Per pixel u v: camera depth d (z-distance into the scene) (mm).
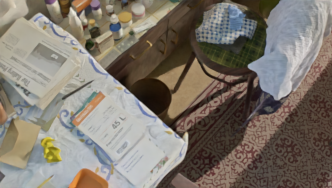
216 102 2095
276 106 1873
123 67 1691
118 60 1564
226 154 1974
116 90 1264
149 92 2003
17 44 1238
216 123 2044
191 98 2107
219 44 1685
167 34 1847
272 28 1493
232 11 1681
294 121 2063
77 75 1282
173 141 1198
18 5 1439
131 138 1188
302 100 2119
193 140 2000
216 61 1679
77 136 1193
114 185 1133
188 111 2068
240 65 1671
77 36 1566
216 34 1650
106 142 1179
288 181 1920
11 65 1204
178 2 1693
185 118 2050
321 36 1325
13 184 1118
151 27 1632
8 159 1143
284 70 1229
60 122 1210
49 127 1199
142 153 1176
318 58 2242
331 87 2162
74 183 1111
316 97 2130
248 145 1998
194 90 2127
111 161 1156
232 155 1972
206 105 2086
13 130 1177
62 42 1334
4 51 1225
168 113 2065
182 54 2221
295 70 1356
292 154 1983
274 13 1579
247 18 1718
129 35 1610
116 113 1221
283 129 2041
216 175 1925
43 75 1192
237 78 2162
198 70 2181
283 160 1968
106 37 1493
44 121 1207
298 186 1909
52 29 1356
